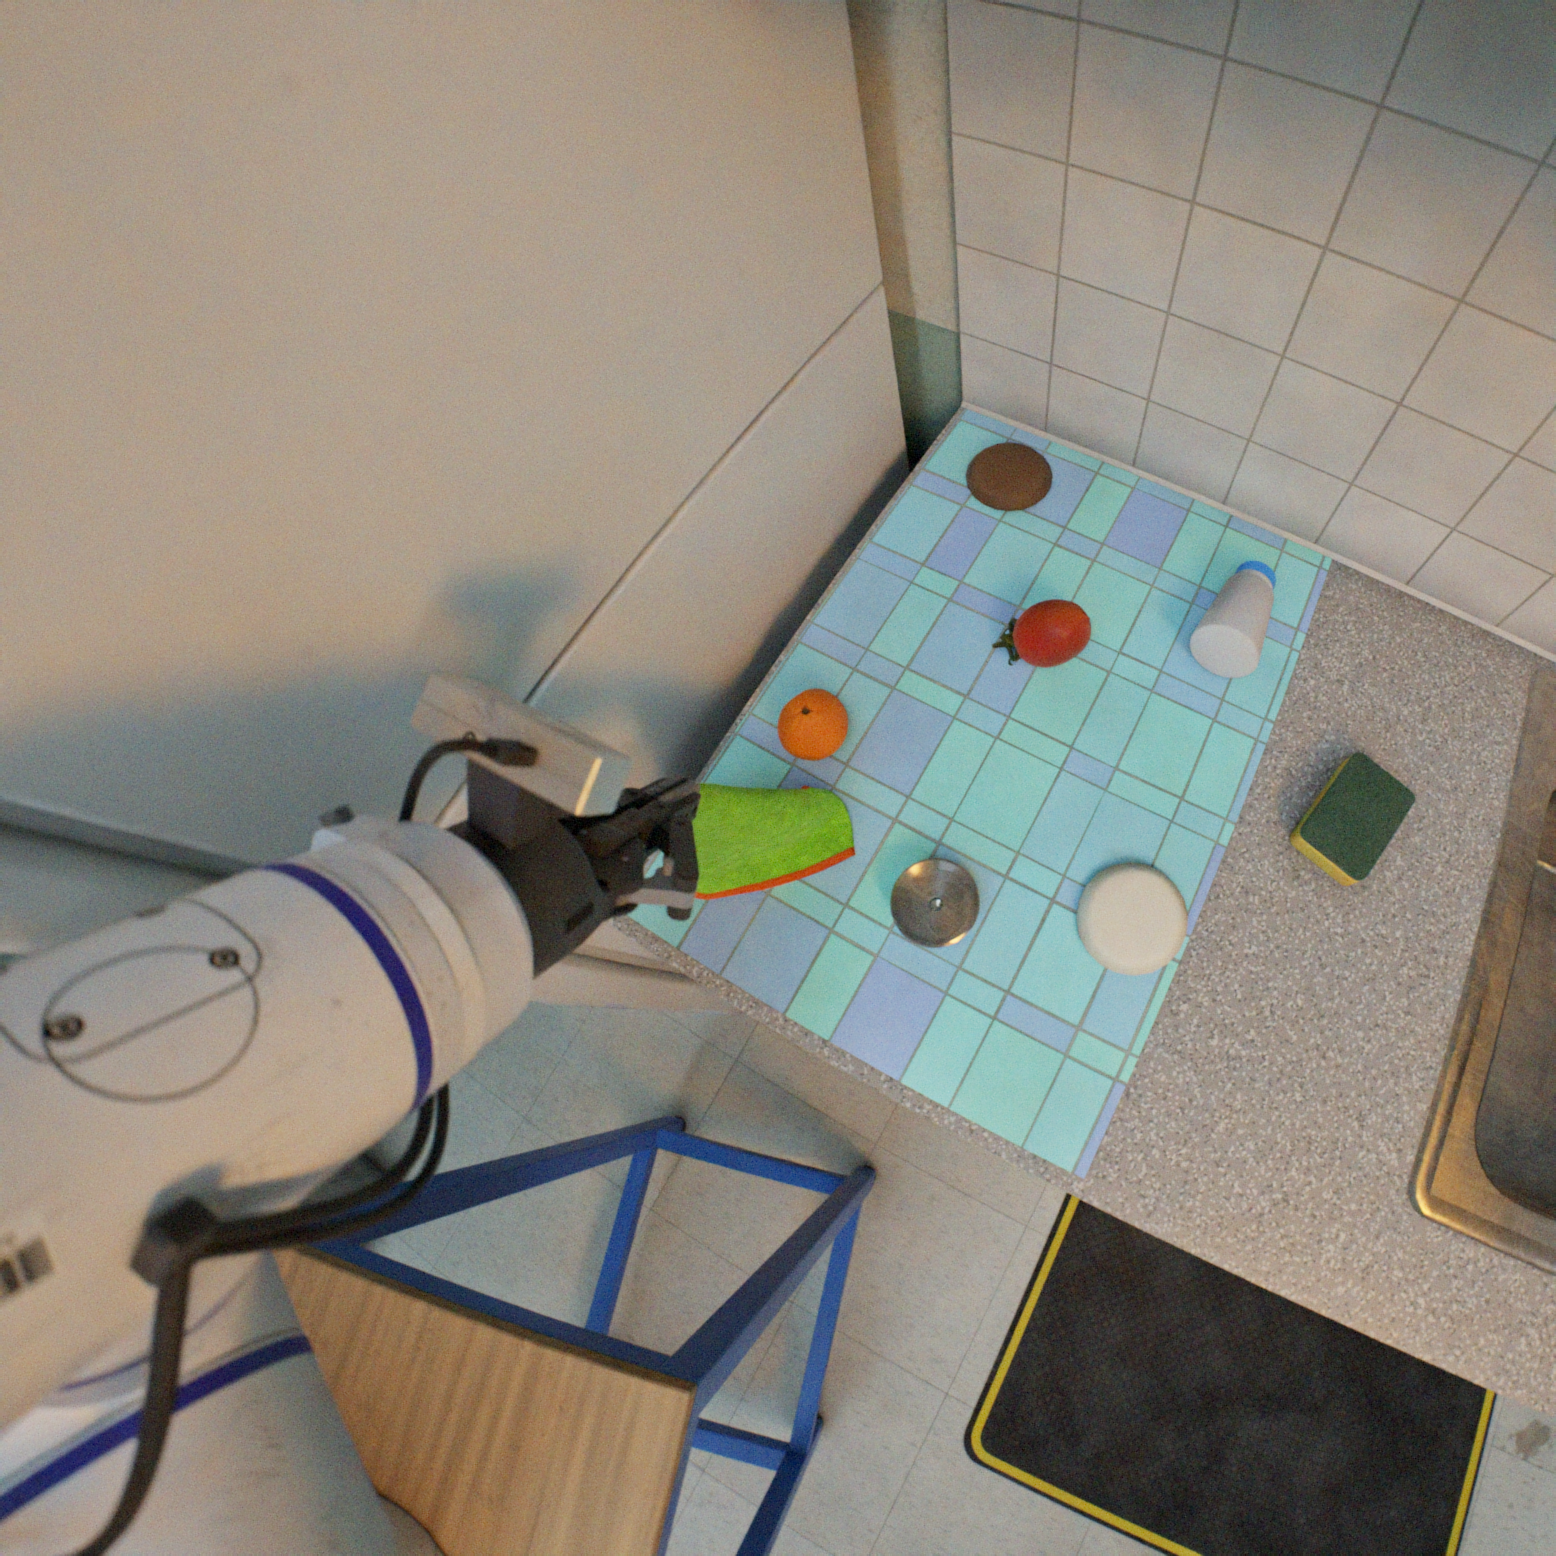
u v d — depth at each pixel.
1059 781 0.633
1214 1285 1.177
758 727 0.646
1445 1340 0.458
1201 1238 0.489
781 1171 1.139
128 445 0.221
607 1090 1.294
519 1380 0.438
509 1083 1.288
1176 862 0.606
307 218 0.243
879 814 0.617
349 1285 0.455
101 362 0.205
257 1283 0.203
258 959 0.177
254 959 0.176
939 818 0.617
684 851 0.368
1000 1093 0.529
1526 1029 0.704
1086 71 0.458
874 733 0.647
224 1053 0.158
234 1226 0.146
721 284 0.469
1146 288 0.585
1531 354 0.475
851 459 0.744
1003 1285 1.183
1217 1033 0.551
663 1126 1.178
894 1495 1.039
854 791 0.625
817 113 0.469
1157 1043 0.547
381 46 0.237
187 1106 0.147
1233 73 0.420
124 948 0.159
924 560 0.722
